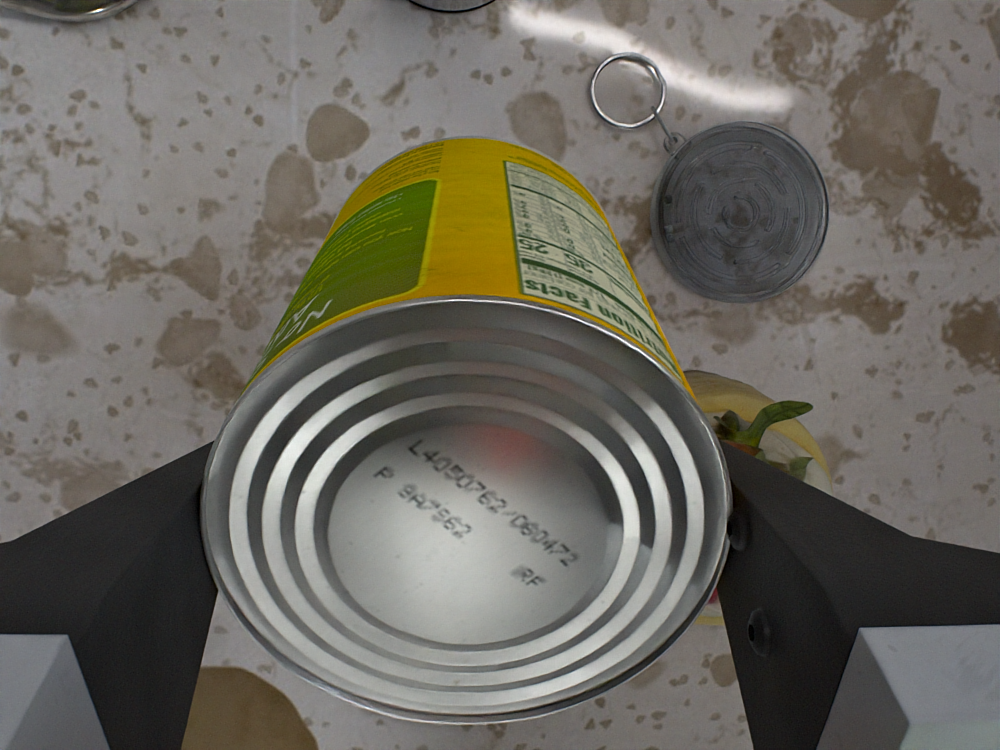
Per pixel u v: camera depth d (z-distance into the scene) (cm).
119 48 25.1
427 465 10.9
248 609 12.1
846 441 28.3
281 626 12.2
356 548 11.5
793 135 27.1
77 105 25.2
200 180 25.7
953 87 27.4
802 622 9.2
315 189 26.0
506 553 11.7
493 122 26.3
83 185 25.4
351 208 16.7
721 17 26.5
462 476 11.0
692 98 26.7
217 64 25.4
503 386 10.4
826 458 28.3
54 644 7.5
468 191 14.4
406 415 10.6
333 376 10.3
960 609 8.4
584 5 26.1
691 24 26.5
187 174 25.7
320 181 26.0
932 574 9.0
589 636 12.5
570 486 11.1
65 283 25.7
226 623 27.1
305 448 10.8
